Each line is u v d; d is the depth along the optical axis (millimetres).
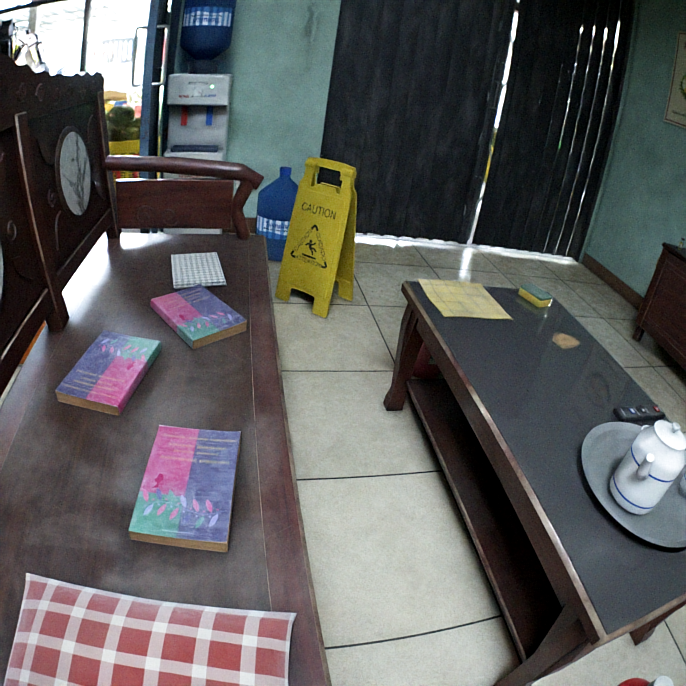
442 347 1098
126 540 565
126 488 641
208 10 1762
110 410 762
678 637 823
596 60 2414
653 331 2128
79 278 1174
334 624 905
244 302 1162
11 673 312
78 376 799
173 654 376
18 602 433
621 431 852
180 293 1116
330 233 1887
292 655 471
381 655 847
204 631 419
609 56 2398
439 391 1470
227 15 1832
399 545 1111
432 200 2871
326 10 2096
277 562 586
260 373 934
